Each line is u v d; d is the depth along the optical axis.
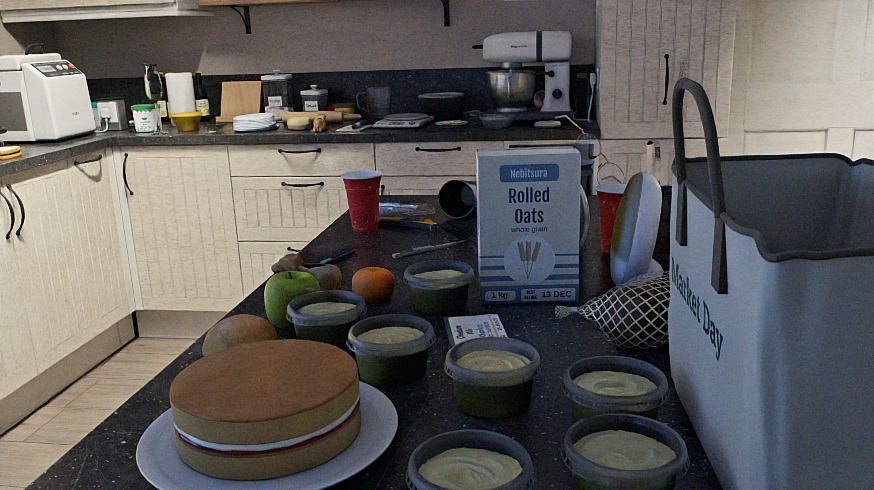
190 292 3.268
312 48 3.505
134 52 3.647
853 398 0.490
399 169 2.974
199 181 3.123
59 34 3.683
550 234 1.051
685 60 2.700
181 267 3.243
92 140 3.015
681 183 0.686
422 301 1.048
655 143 1.431
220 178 3.104
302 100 3.563
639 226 1.029
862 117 3.218
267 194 3.093
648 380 0.752
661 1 2.661
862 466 0.506
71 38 3.679
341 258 1.319
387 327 0.908
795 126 3.270
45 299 2.751
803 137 3.283
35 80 2.905
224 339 0.887
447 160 2.934
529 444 0.718
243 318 0.915
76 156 2.917
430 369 0.884
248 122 3.064
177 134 3.102
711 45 2.673
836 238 0.786
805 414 0.494
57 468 0.708
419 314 1.054
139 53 3.645
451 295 1.040
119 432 0.768
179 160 3.112
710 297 0.622
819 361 0.483
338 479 0.637
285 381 0.689
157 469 0.667
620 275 1.068
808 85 3.218
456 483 0.595
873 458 0.505
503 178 1.033
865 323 0.475
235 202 3.122
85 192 2.973
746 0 3.168
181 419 0.657
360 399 0.781
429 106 3.250
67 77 3.028
